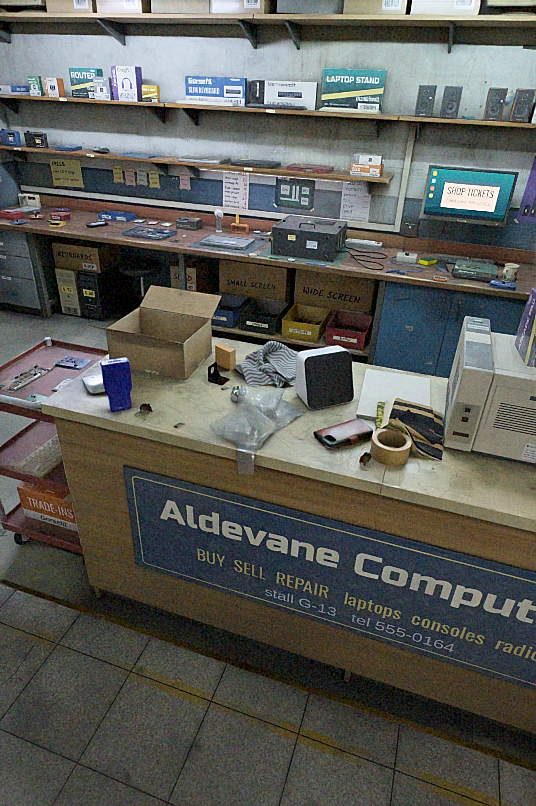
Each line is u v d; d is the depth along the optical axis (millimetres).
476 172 3253
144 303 1847
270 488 1432
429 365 3462
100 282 4209
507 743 1633
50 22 3815
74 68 3736
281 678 1784
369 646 1625
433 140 3402
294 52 3411
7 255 4141
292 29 3181
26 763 1538
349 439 1384
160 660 1825
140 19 3380
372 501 1339
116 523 1735
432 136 3393
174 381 1659
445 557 1341
